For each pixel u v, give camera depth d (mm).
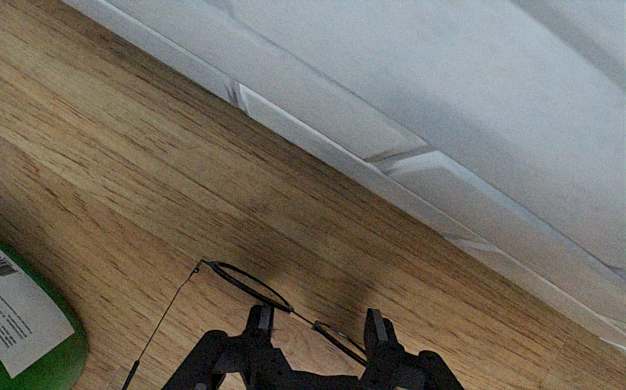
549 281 218
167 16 160
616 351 314
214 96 280
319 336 286
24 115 264
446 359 296
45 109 266
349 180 290
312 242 286
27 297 227
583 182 92
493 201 146
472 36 68
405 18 75
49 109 266
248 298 280
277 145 284
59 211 266
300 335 284
